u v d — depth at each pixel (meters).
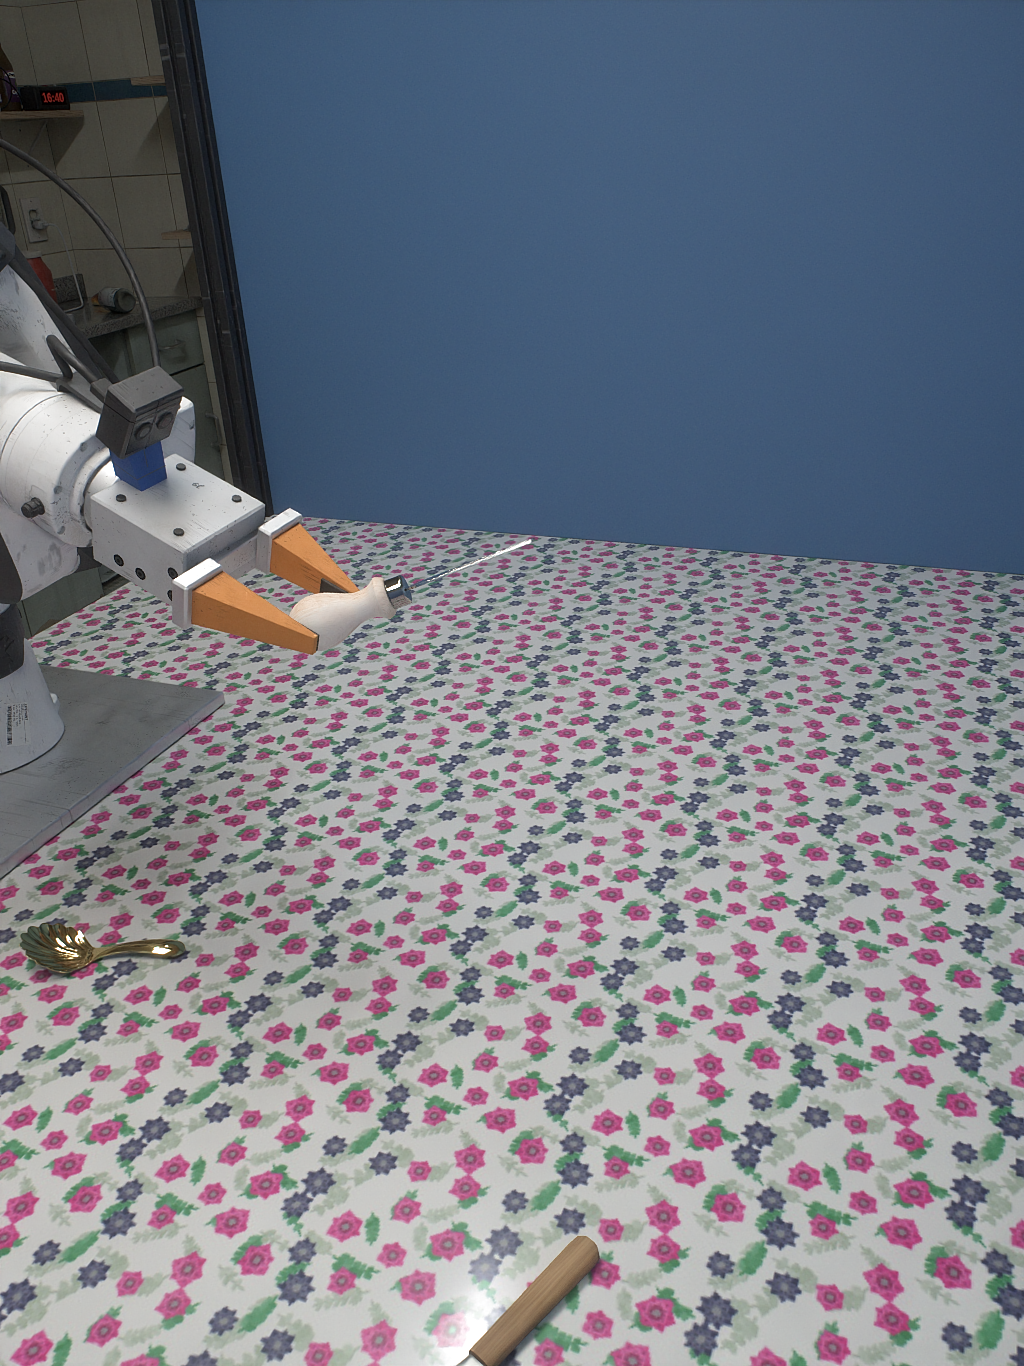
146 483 0.694
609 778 1.005
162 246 3.373
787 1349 0.536
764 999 0.747
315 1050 0.727
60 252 3.438
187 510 0.688
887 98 1.203
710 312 1.370
